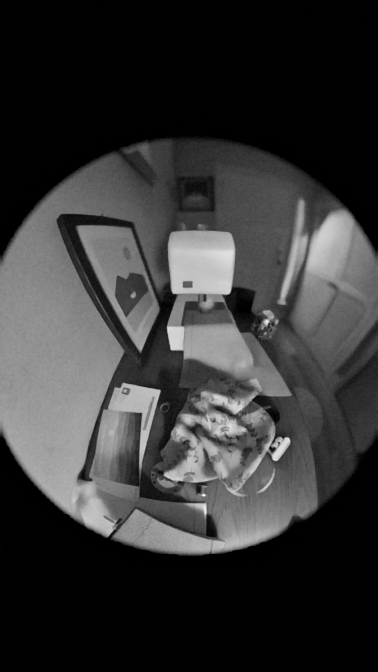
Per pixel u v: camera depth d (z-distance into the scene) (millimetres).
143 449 180
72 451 125
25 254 50
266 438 166
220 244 181
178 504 108
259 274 1456
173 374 310
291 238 981
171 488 128
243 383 281
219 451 167
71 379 169
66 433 128
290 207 691
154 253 574
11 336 58
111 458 157
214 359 325
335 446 444
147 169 183
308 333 1328
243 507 94
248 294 463
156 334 425
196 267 212
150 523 63
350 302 603
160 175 357
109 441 181
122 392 268
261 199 738
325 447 486
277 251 1171
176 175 620
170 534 51
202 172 585
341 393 715
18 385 64
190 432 184
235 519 78
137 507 86
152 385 287
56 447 96
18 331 69
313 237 824
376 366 328
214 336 309
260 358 335
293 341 1461
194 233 185
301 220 807
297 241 1049
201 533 61
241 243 1202
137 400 255
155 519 71
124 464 153
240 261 1371
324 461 403
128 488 120
